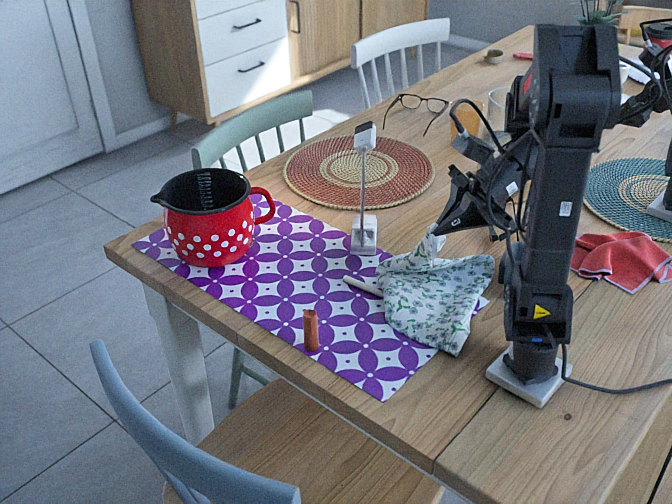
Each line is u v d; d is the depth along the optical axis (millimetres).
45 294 2288
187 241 1094
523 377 887
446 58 4047
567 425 863
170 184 1143
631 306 1048
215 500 792
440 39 2106
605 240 1158
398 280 1077
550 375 895
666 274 1107
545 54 726
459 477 805
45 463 1729
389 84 2075
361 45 1917
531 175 969
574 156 741
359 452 1196
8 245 2530
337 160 1442
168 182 1139
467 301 1041
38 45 2707
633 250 1102
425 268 1056
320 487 1140
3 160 2776
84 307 2229
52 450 1761
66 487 1669
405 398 905
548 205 774
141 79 3131
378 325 1022
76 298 2268
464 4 4069
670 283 1093
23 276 2372
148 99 3202
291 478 1155
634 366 945
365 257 1164
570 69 747
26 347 2079
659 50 1293
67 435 1800
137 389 1929
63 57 2806
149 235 1231
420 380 931
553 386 887
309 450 1202
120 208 2729
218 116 2989
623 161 1415
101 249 2497
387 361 960
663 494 1117
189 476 791
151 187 2862
